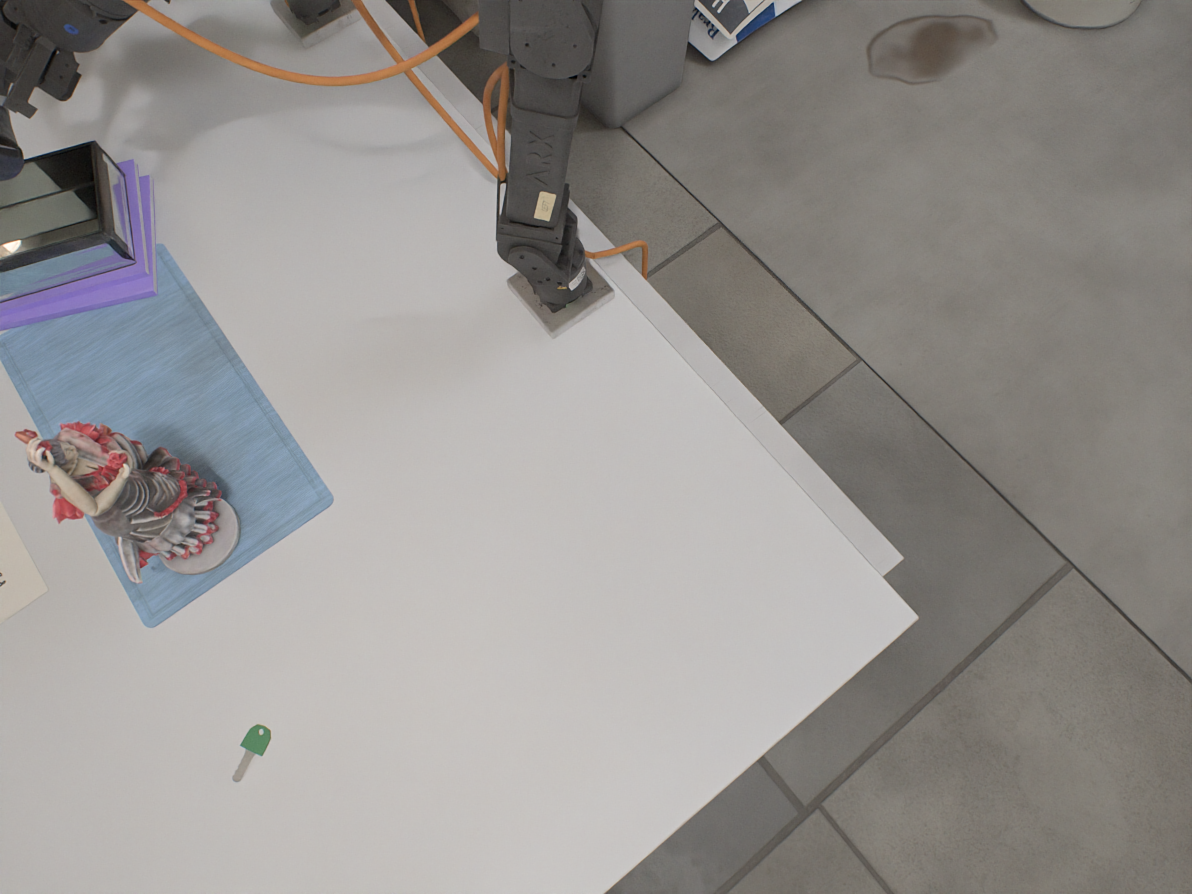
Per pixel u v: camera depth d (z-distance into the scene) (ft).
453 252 3.016
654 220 5.832
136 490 2.200
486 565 2.579
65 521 2.668
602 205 5.892
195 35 1.832
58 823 2.333
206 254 3.041
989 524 4.954
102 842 2.311
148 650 2.507
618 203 5.894
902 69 6.291
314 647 2.498
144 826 2.324
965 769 4.453
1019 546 4.899
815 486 2.658
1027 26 6.422
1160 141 5.978
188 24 3.479
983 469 5.082
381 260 3.011
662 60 5.831
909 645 4.703
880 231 5.749
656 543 2.592
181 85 3.352
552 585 2.550
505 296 2.941
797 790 4.436
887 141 6.039
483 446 2.729
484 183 3.129
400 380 2.827
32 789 2.368
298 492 2.677
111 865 2.289
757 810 4.404
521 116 1.992
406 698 2.436
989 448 5.132
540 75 1.801
